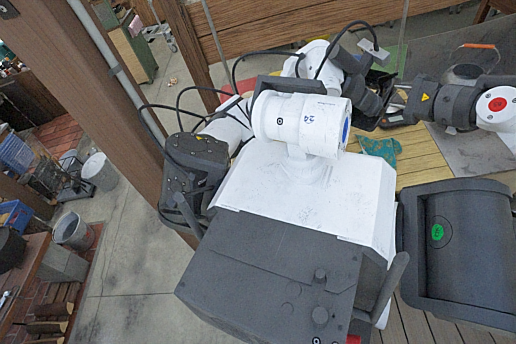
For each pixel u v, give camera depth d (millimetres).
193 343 1467
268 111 317
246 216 349
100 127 559
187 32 1086
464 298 251
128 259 1925
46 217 2393
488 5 1454
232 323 266
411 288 296
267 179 383
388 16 1058
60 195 2513
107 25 2801
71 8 428
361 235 295
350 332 1152
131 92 559
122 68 527
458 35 1019
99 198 2405
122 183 2435
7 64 3266
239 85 1827
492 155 865
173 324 1561
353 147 1051
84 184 2466
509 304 236
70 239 1900
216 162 431
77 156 2520
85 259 2015
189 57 1172
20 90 3298
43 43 415
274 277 288
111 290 1805
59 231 2001
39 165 2474
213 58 1203
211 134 553
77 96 497
